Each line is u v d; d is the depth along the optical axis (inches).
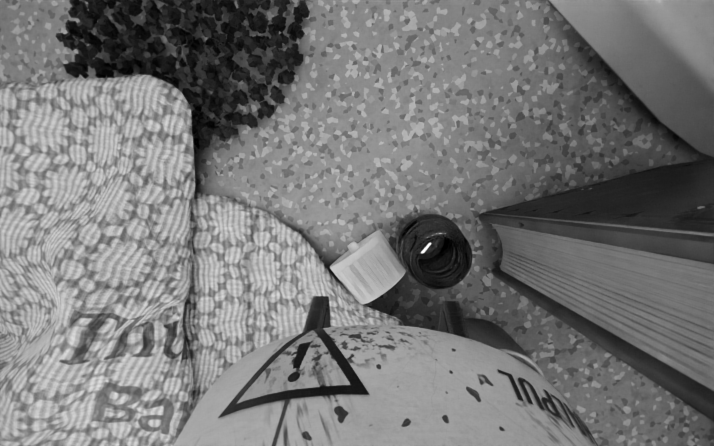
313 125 5.63
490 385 2.05
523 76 5.34
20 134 5.14
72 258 4.66
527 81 5.34
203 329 5.85
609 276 2.79
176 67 5.70
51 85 5.14
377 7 5.40
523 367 2.40
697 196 2.53
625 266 2.52
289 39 5.53
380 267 4.89
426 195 5.61
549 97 5.34
